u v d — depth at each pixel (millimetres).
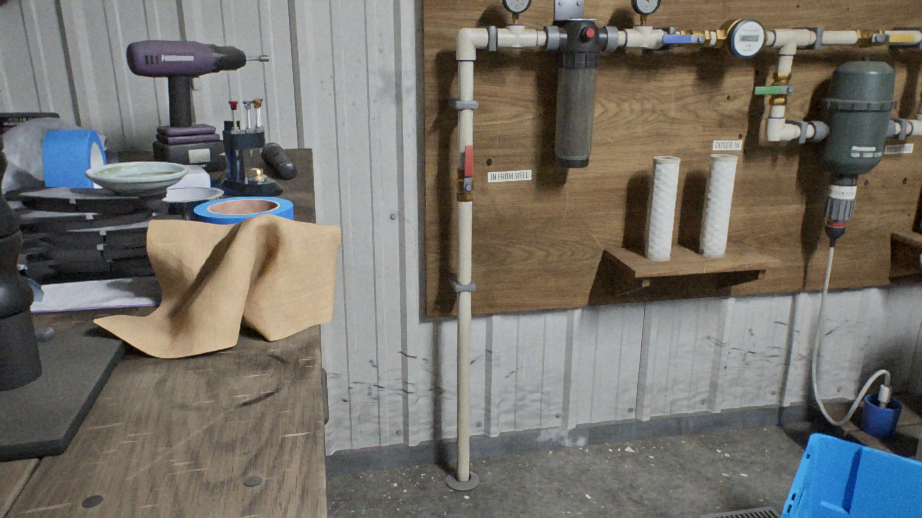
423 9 1560
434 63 1599
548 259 1806
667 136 1772
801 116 1833
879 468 1458
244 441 437
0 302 457
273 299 585
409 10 1573
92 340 551
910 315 2151
